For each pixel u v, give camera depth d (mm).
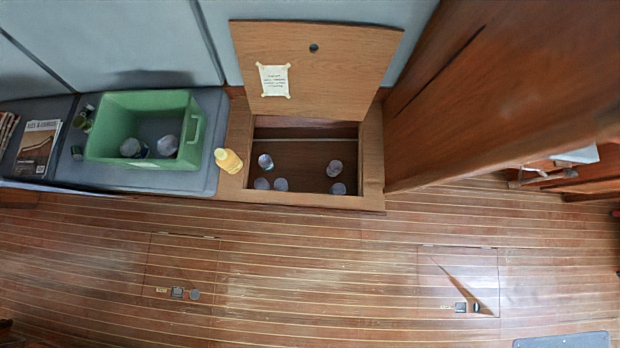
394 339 960
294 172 1105
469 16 389
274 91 740
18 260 1058
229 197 800
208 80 737
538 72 257
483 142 361
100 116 599
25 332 973
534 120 267
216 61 680
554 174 832
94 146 586
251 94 762
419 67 589
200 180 698
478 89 373
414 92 616
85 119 678
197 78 726
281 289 1020
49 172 721
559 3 217
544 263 1014
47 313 997
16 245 1077
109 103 628
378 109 872
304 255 1053
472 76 388
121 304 1009
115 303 1010
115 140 659
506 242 1045
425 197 1106
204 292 1021
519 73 288
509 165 319
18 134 746
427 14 503
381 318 982
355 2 486
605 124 175
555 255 1021
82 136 746
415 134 603
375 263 1039
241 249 1064
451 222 1075
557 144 229
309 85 703
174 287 1028
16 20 477
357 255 1049
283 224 1088
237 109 880
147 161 554
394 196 1110
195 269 1045
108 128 630
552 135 234
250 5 498
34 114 762
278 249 1061
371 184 803
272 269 1041
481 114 366
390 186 731
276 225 1087
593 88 190
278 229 1083
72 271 1045
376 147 835
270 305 1004
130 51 608
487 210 1085
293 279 1029
